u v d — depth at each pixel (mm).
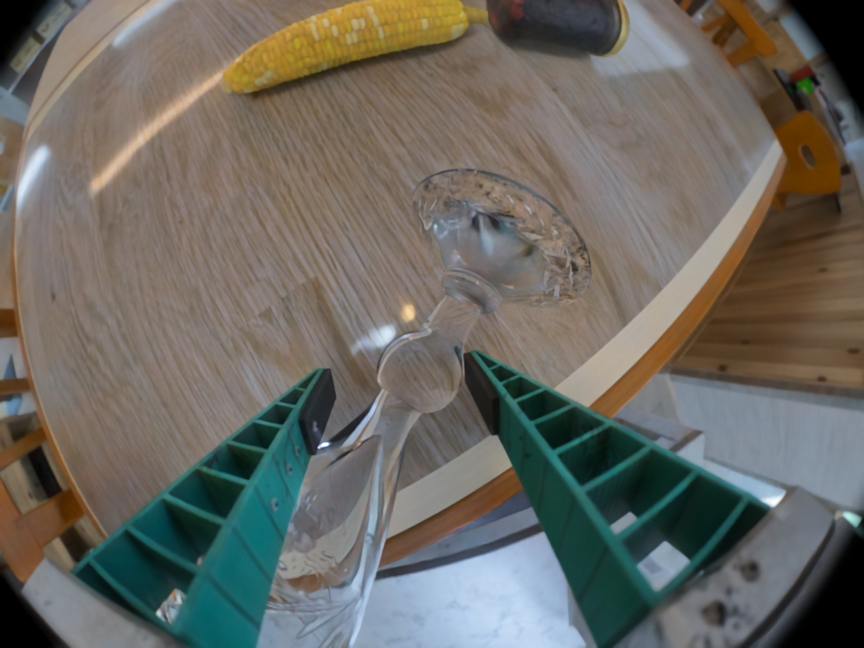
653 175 190
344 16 131
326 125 173
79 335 153
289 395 79
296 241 170
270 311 168
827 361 281
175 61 164
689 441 273
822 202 533
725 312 866
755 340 614
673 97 199
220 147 167
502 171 180
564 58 189
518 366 177
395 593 240
